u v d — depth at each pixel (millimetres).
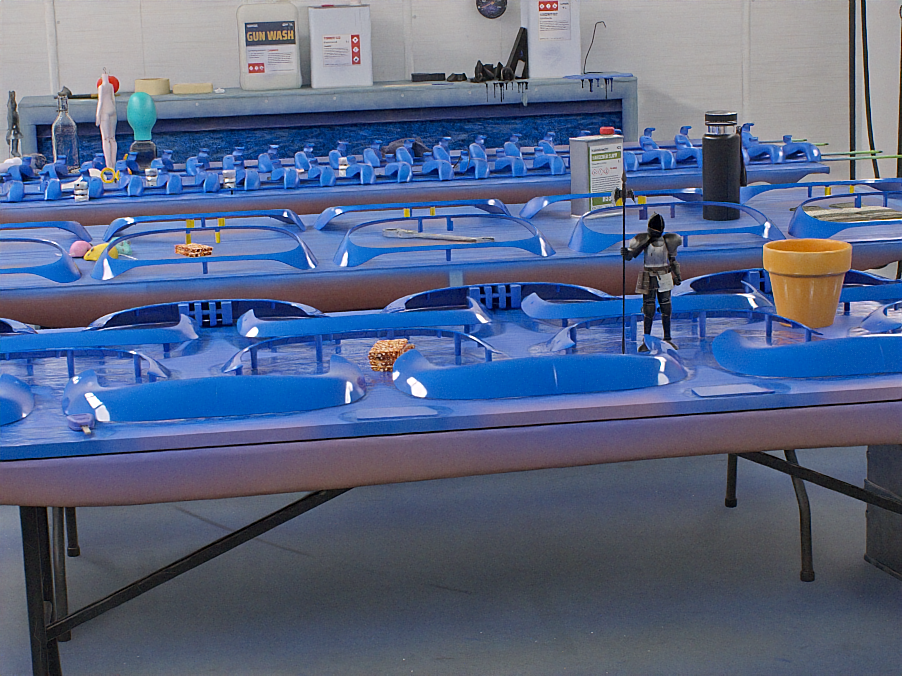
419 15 6672
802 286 3179
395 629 4086
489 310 3445
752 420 2777
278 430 2677
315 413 2749
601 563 4465
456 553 4569
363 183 5181
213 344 3235
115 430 2692
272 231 4433
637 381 2838
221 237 4369
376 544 4654
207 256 4118
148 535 4780
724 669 3812
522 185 5152
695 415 2761
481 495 5027
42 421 2756
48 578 3189
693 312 3162
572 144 4463
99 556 4630
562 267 3968
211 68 6603
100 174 5392
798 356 2885
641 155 5644
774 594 4224
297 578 4428
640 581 4335
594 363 2843
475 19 6702
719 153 4347
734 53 6860
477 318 3245
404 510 4919
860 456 5276
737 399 2767
